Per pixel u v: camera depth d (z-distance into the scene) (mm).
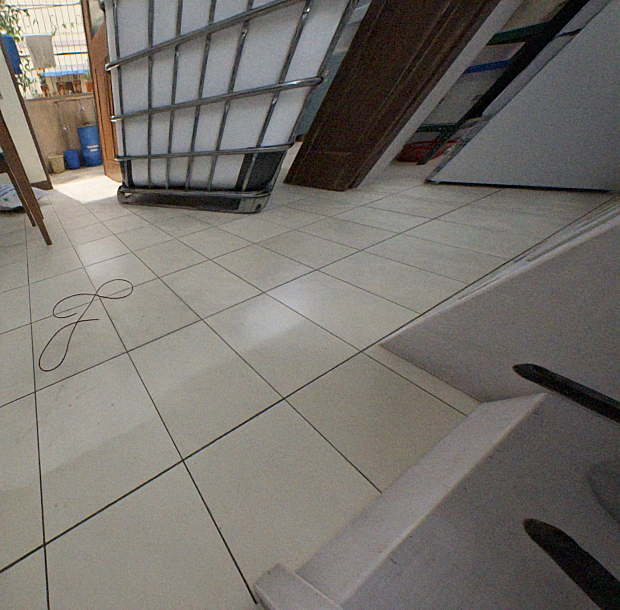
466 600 194
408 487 284
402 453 333
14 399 482
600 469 236
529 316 302
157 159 1244
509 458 262
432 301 554
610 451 256
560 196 902
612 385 268
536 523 180
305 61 738
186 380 468
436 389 396
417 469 306
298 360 473
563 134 867
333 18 669
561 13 954
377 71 979
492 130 972
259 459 348
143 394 455
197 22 805
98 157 3528
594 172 859
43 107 3080
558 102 846
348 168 1185
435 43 830
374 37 952
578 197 878
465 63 906
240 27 758
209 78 891
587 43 766
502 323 324
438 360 400
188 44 858
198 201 1442
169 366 500
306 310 582
